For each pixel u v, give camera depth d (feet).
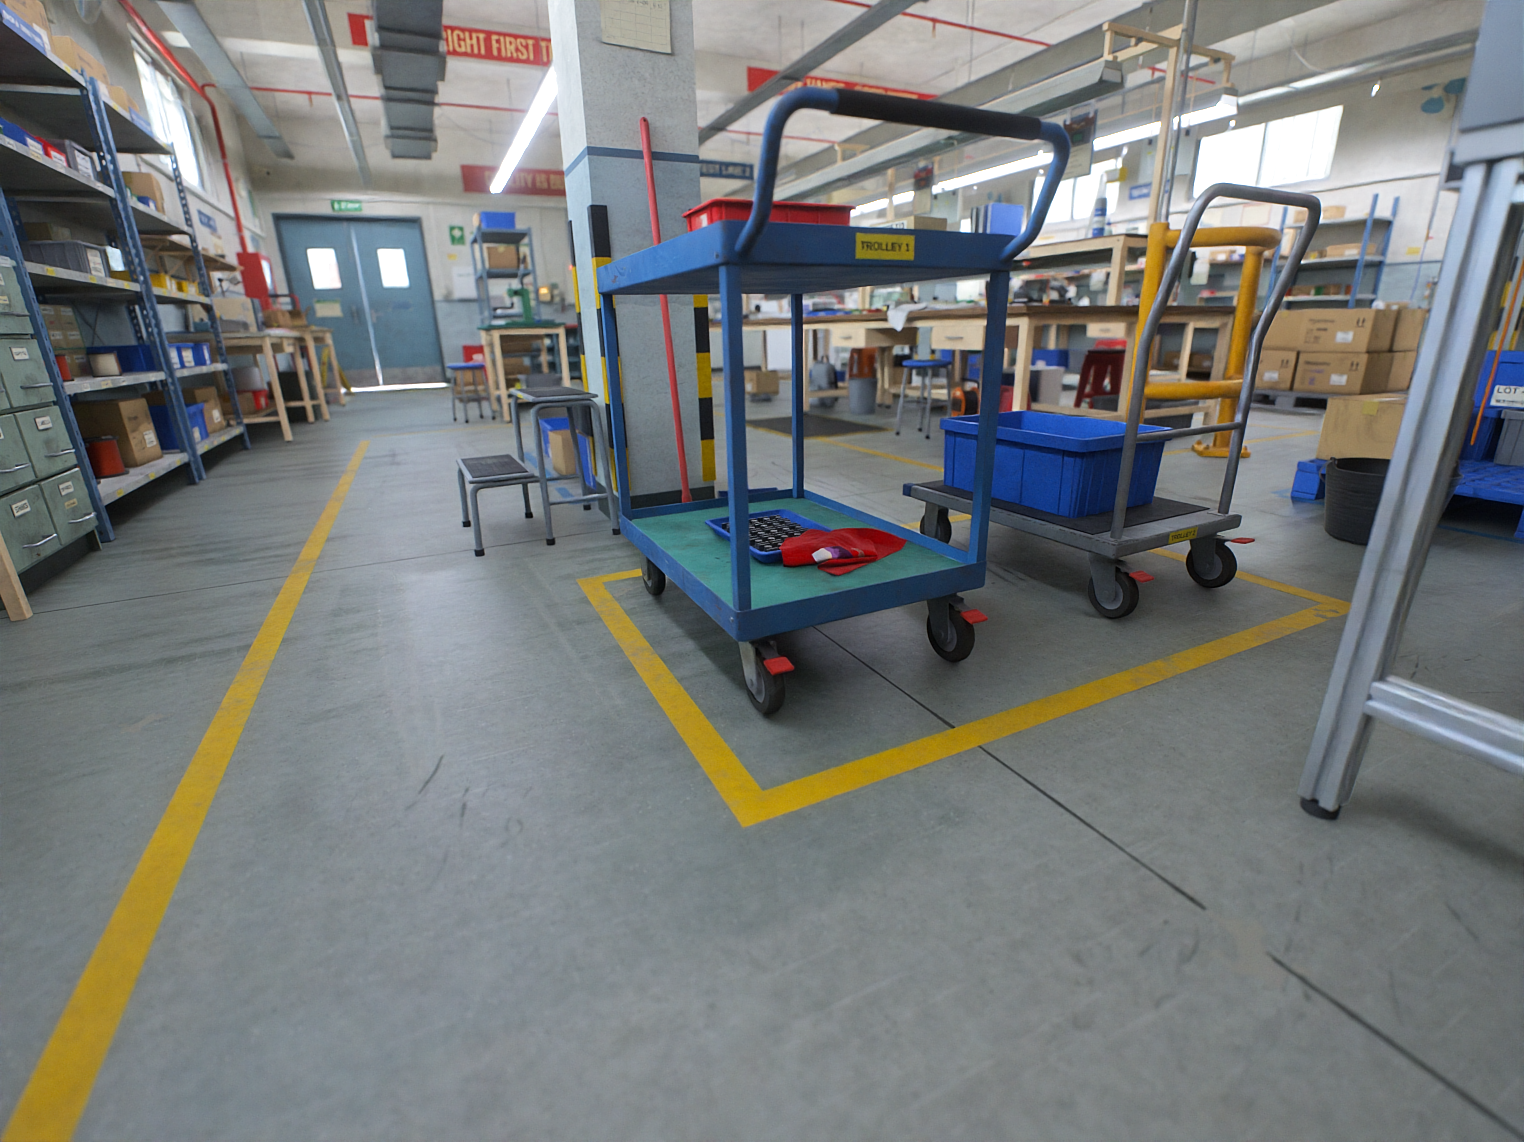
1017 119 3.096
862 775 3.500
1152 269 9.729
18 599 5.698
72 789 3.498
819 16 20.280
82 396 11.181
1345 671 2.898
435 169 30.527
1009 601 5.650
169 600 6.122
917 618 5.367
